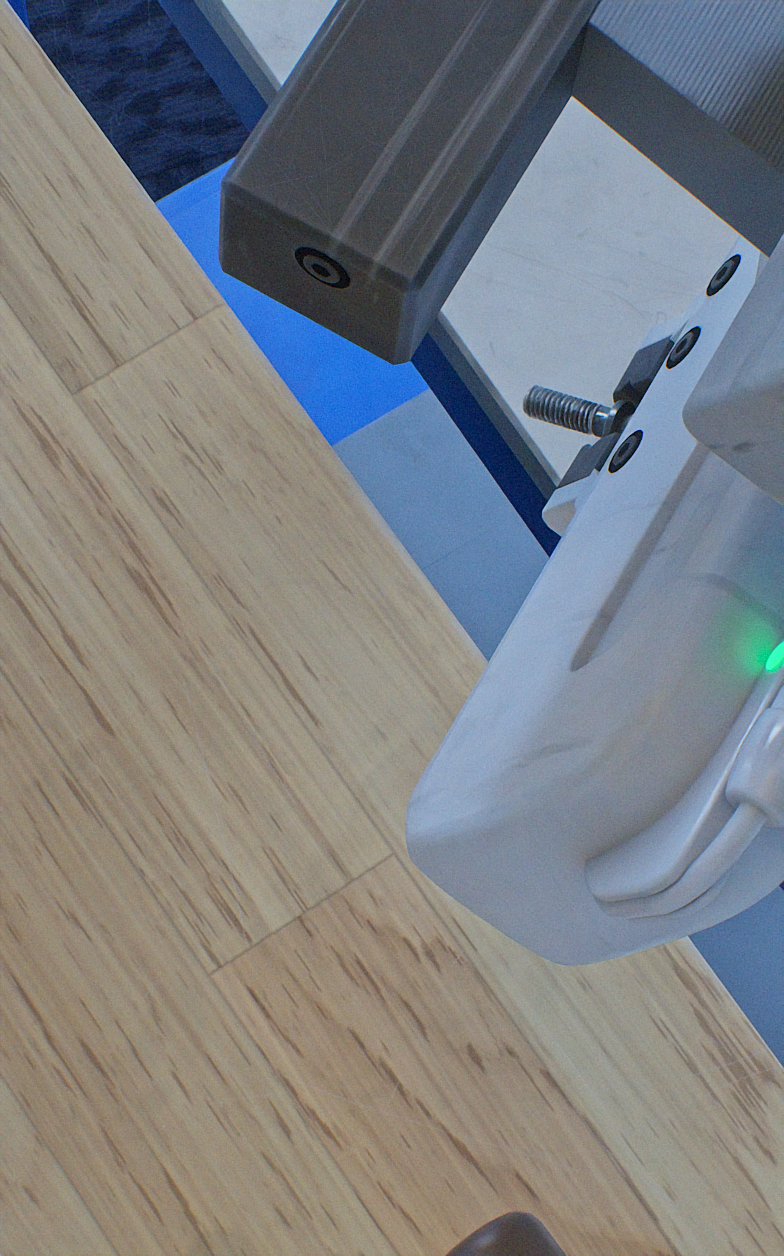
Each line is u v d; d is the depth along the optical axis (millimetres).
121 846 655
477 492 1265
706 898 469
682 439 528
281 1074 641
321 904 652
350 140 455
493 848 506
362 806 659
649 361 603
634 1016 646
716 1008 646
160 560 675
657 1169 636
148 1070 641
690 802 475
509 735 512
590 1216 633
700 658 479
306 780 660
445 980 647
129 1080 640
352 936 650
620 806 482
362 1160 636
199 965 648
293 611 672
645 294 789
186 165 1667
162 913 651
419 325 464
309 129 455
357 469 1267
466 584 1253
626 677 484
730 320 544
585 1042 644
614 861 486
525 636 534
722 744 478
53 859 654
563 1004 646
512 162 467
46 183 702
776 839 483
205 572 674
